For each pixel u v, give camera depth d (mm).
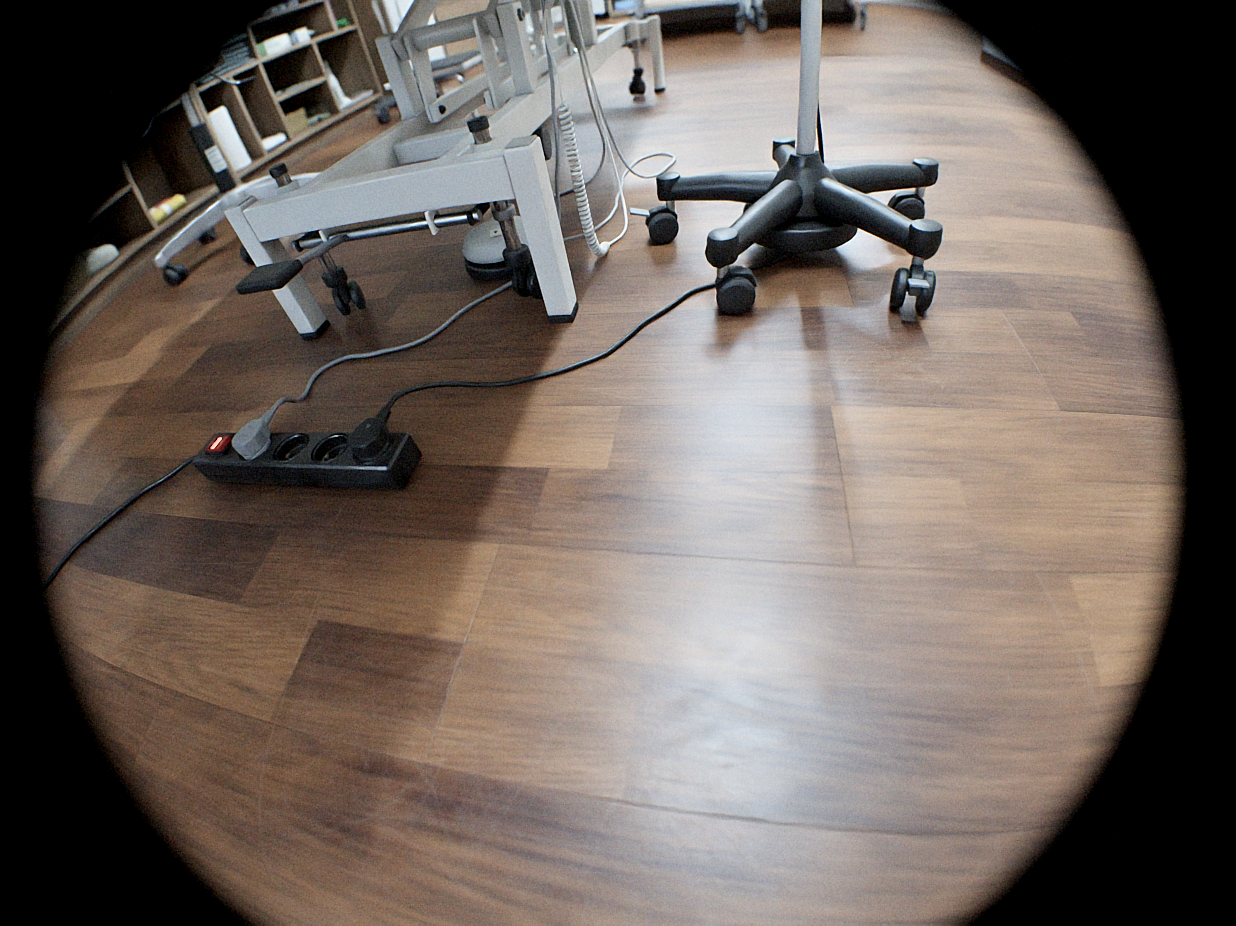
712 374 582
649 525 457
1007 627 344
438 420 606
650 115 1403
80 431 781
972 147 963
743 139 1135
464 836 315
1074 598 345
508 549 465
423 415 618
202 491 596
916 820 279
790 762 316
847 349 574
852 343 580
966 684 325
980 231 716
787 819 294
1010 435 456
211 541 534
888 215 576
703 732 337
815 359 571
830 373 552
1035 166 877
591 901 281
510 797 328
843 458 472
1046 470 424
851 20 2514
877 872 265
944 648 344
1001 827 263
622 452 523
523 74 773
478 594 438
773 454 489
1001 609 353
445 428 594
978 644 341
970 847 261
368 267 967
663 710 351
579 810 317
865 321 604
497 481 524
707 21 2746
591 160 1182
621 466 510
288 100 2074
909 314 601
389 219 1145
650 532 452
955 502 420
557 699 368
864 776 302
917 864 262
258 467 549
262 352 812
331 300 895
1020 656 328
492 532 481
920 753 303
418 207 603
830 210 635
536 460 535
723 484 475
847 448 479
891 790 293
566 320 699
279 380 738
